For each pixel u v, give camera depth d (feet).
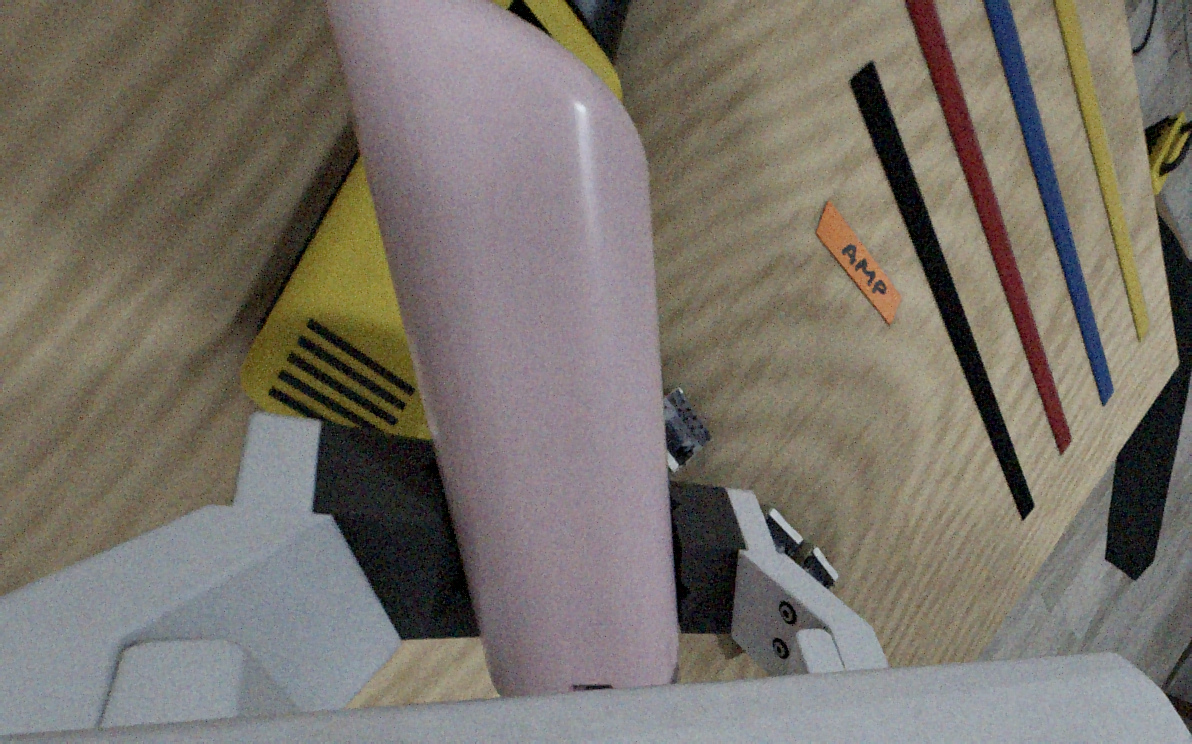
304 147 0.424
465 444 0.167
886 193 0.713
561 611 0.198
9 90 0.349
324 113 0.425
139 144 0.382
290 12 0.401
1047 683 0.263
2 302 0.371
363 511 0.168
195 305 0.419
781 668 0.278
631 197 0.167
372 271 0.425
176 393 0.427
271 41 0.400
